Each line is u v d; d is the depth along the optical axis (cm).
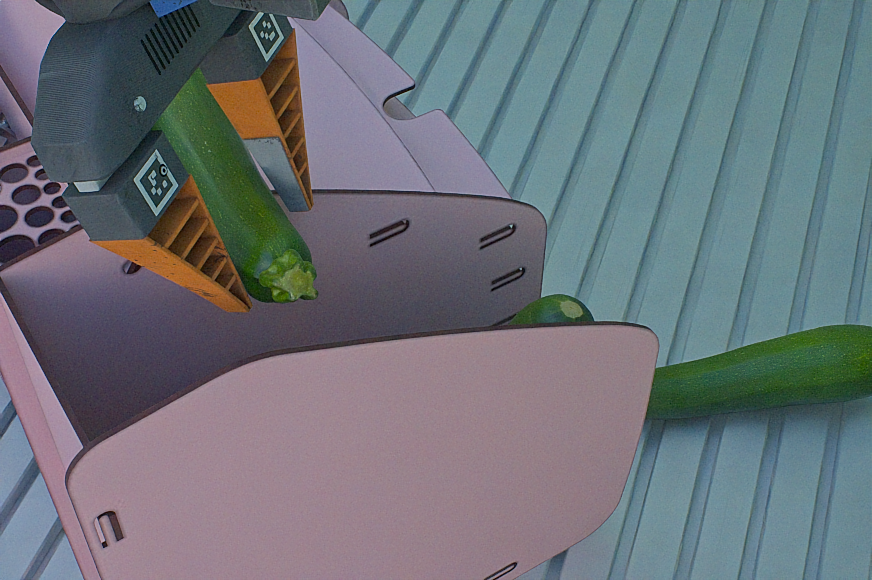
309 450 58.3
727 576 80.7
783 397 86.2
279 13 45.1
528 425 68.1
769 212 103.1
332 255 67.1
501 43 115.0
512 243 75.3
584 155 107.3
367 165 71.1
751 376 85.7
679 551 81.9
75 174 47.3
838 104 111.5
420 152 77.9
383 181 70.3
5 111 68.1
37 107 47.6
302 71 76.3
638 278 98.4
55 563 81.2
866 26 116.6
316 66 76.6
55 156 47.2
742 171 104.4
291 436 56.7
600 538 82.4
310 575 66.0
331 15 86.6
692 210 101.5
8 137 68.4
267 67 58.0
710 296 95.7
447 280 74.2
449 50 114.3
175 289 62.4
